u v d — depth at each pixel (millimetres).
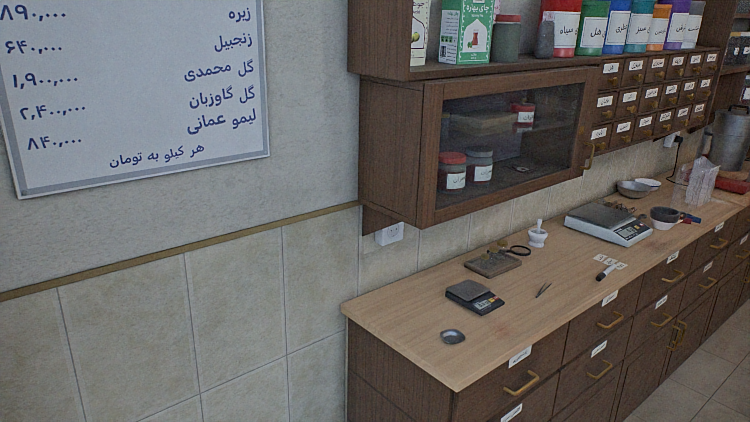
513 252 1885
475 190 1538
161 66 1020
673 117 2288
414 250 1704
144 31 982
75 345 1081
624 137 1995
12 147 900
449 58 1382
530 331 1438
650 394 2425
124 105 997
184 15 1020
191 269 1203
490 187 1567
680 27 2125
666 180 2770
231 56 1105
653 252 1933
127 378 1179
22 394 1041
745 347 2946
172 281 1181
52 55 899
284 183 1300
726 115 2562
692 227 2170
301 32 1209
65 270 1026
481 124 1482
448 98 1223
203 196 1170
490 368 1312
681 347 2526
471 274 1735
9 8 843
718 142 2629
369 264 1585
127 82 989
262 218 1288
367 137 1378
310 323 1497
